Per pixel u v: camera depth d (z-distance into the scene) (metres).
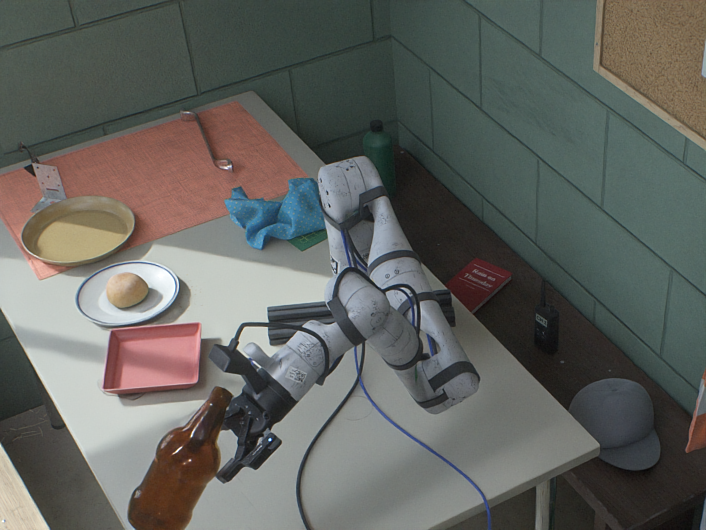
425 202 3.247
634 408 2.552
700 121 2.246
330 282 1.824
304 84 3.201
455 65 3.011
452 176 3.276
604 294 2.833
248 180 2.811
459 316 2.469
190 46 2.962
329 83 3.240
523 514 3.083
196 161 2.867
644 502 2.506
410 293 2.110
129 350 2.395
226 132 2.953
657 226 2.534
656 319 2.682
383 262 2.132
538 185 2.895
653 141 2.427
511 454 2.201
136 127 2.976
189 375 2.343
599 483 2.543
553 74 2.644
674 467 2.572
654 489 2.530
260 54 3.077
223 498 2.136
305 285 2.544
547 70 2.658
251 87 3.121
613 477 2.555
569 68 2.581
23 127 2.861
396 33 3.222
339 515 2.106
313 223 2.640
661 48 2.259
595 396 2.577
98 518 3.090
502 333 2.876
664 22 2.221
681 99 2.268
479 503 2.122
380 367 2.366
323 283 2.548
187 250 2.632
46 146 2.921
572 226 2.835
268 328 2.405
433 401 2.066
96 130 2.965
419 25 3.091
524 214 3.013
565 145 2.718
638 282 2.685
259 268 2.585
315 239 2.650
